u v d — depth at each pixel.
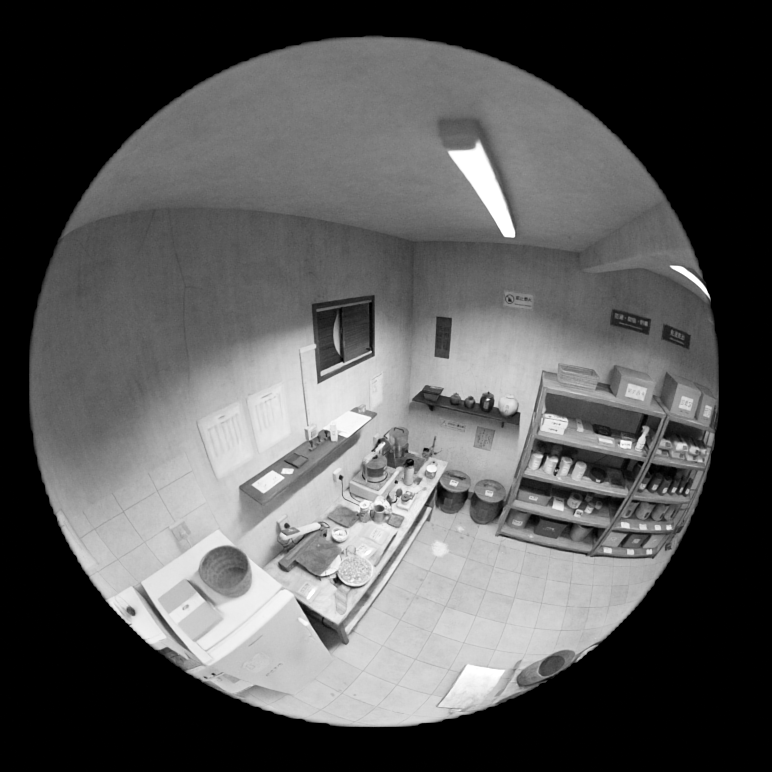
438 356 2.781
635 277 1.509
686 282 0.943
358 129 0.435
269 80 0.205
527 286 2.104
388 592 2.055
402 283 2.458
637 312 1.596
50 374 0.425
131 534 0.739
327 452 1.597
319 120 0.382
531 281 2.070
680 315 1.283
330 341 1.838
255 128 0.367
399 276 2.382
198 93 0.155
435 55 0.152
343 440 1.724
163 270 0.781
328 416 1.876
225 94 0.204
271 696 0.881
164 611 0.605
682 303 1.226
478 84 0.220
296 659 0.935
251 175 0.633
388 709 0.882
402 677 1.232
